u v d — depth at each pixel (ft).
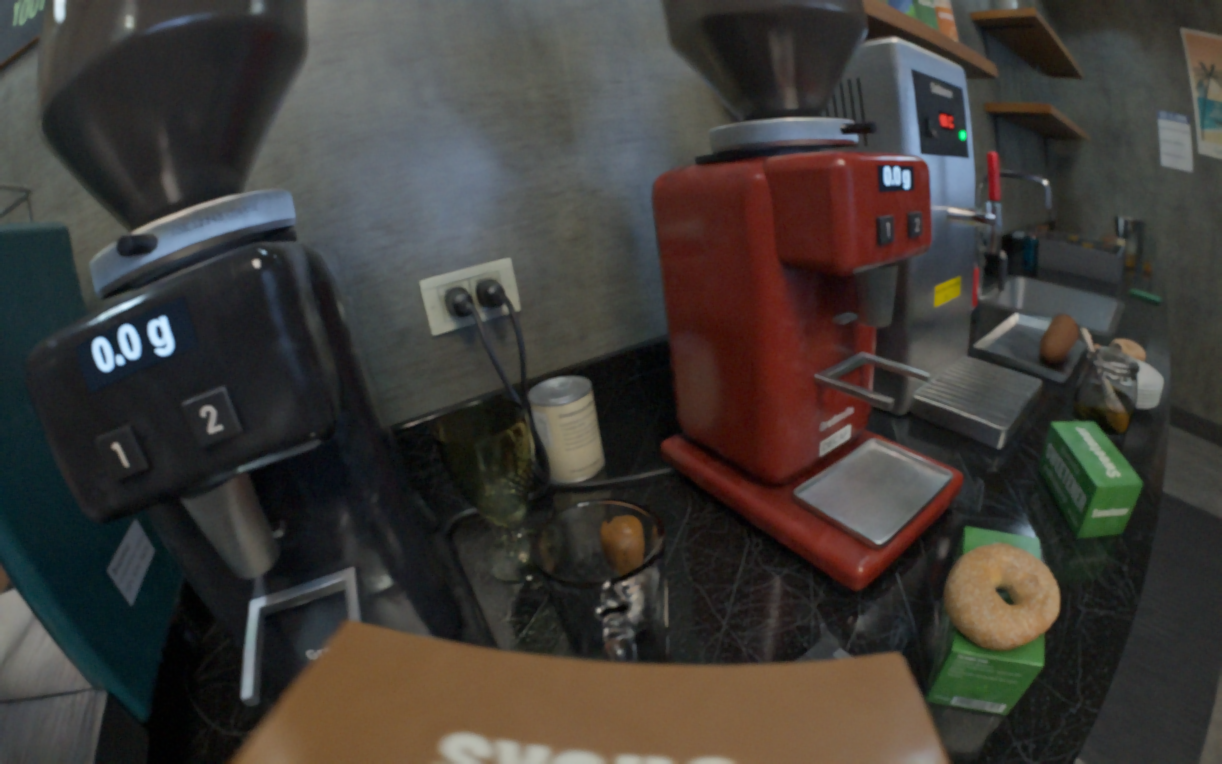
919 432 1.829
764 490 1.497
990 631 0.679
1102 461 1.039
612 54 1.904
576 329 2.229
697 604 1.273
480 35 1.621
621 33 1.888
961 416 1.711
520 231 1.972
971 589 0.762
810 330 1.267
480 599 1.396
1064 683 0.666
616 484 1.891
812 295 1.234
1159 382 1.373
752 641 1.118
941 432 1.791
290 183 1.468
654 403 2.474
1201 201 3.184
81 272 1.075
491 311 1.985
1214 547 2.403
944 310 1.919
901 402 1.930
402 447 1.908
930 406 1.849
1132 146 4.152
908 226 1.065
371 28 1.409
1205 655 1.523
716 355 1.471
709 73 1.190
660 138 2.146
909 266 1.696
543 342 2.168
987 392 1.809
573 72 1.854
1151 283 3.215
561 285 2.132
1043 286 3.600
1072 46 4.325
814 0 0.871
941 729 0.728
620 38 1.894
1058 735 0.559
